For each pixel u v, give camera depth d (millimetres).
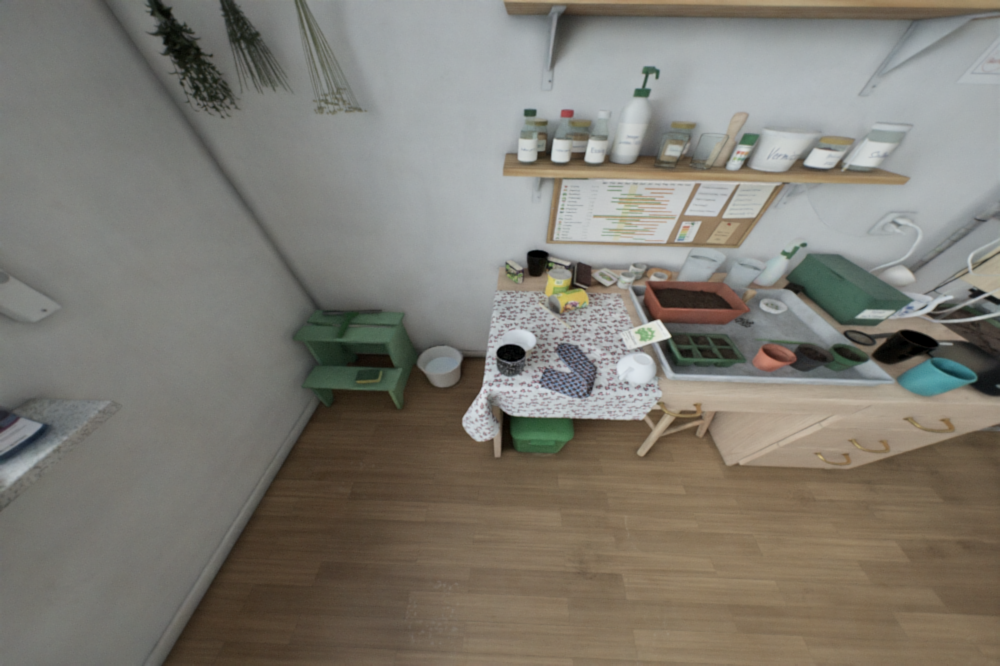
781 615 954
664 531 1122
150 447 820
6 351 579
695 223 1065
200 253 927
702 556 1066
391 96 816
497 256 1216
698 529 1128
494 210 1063
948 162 897
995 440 1413
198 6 696
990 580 1025
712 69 752
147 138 783
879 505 1197
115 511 752
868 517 1165
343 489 1218
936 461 1334
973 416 828
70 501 673
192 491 935
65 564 669
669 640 909
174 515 887
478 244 1175
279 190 1031
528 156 785
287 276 1288
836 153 753
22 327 596
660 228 1086
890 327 975
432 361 1633
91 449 703
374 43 735
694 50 726
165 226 832
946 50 712
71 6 642
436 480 1248
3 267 571
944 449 1376
